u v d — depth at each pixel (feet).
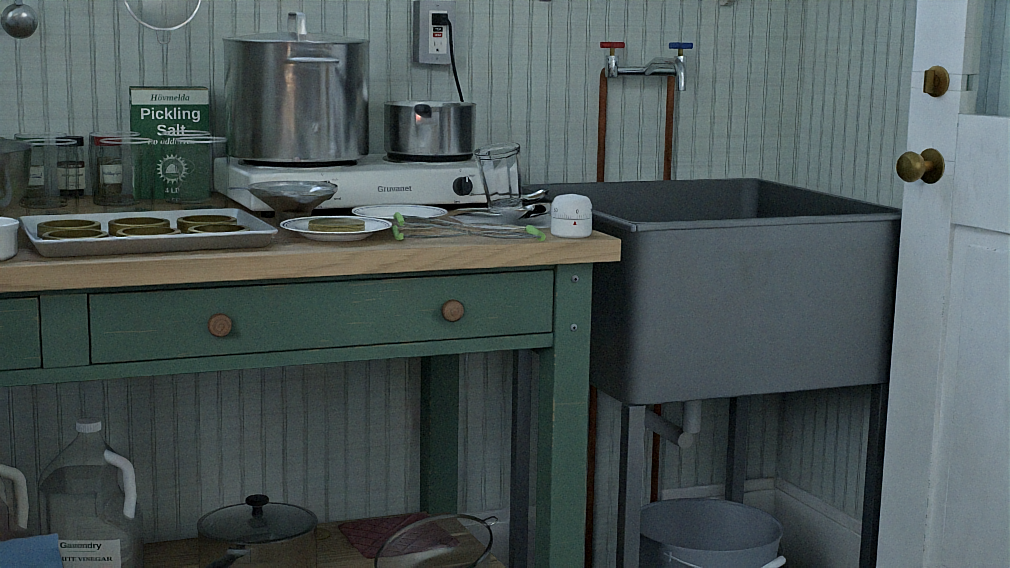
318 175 7.511
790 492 10.262
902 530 8.275
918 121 7.916
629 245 7.630
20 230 6.938
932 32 7.776
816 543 9.958
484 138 9.105
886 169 9.082
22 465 8.422
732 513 9.206
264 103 7.519
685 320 7.764
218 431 8.822
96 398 8.509
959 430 7.870
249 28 8.433
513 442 9.384
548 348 7.202
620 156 9.483
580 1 9.172
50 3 8.002
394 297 6.779
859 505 9.549
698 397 7.887
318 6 8.558
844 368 8.214
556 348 7.132
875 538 8.555
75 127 8.176
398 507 9.367
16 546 6.923
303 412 9.003
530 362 9.263
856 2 9.279
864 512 8.584
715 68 9.621
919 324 8.031
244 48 7.518
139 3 8.178
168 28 8.032
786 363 8.060
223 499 8.916
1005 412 7.581
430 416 9.047
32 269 6.025
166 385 8.649
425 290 6.830
